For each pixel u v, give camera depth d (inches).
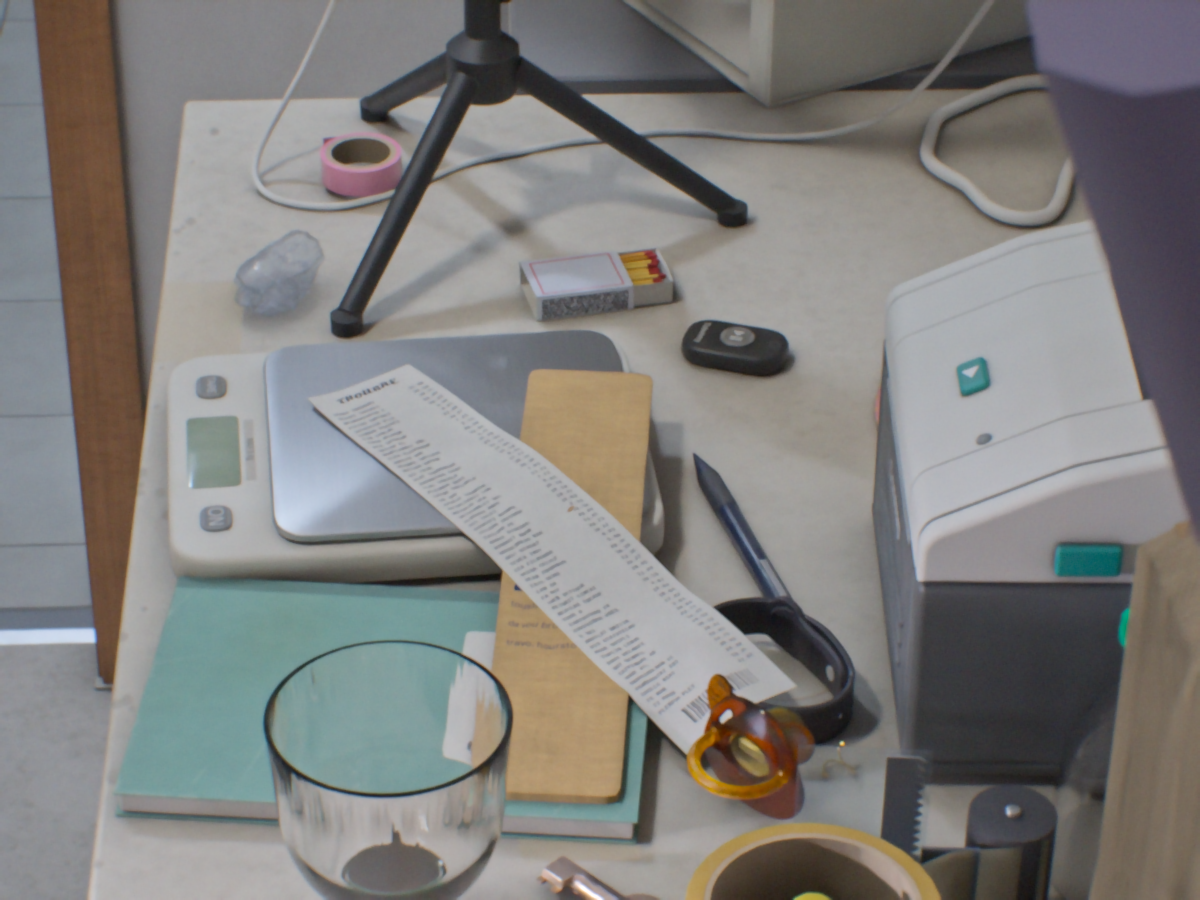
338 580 55.26
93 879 49.22
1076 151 4.19
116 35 88.02
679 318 62.99
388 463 56.66
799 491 58.08
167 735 51.34
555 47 72.66
